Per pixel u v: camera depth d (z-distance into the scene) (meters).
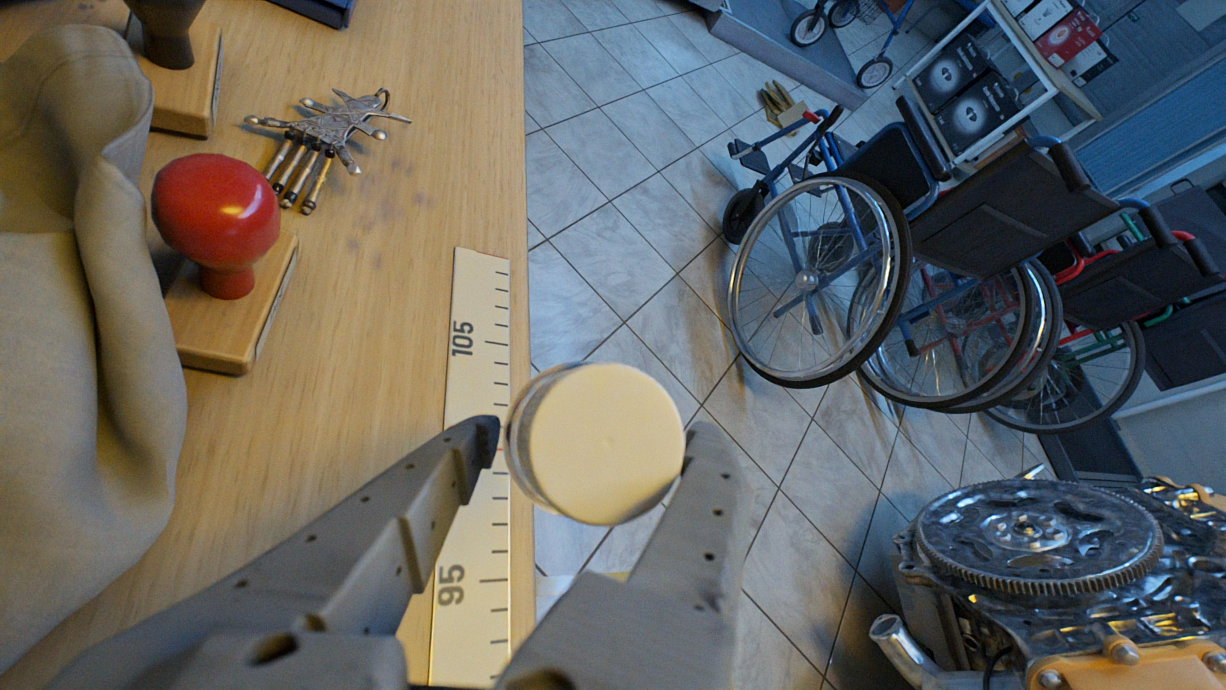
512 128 0.318
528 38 1.880
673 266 1.694
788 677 1.216
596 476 0.092
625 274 1.566
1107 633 0.865
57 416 0.132
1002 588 1.036
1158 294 1.665
